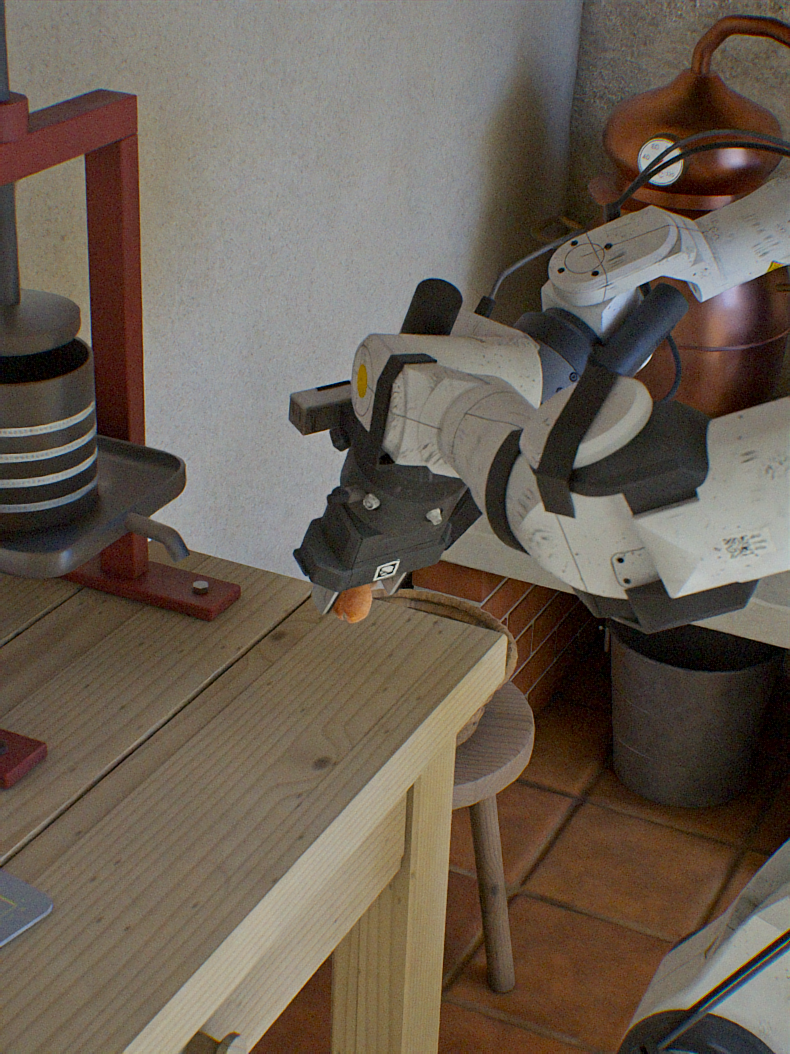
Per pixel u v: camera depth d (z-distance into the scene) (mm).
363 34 2246
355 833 1341
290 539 2377
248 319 2147
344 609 1482
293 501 2361
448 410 1208
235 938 1195
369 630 1546
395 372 1227
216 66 1960
